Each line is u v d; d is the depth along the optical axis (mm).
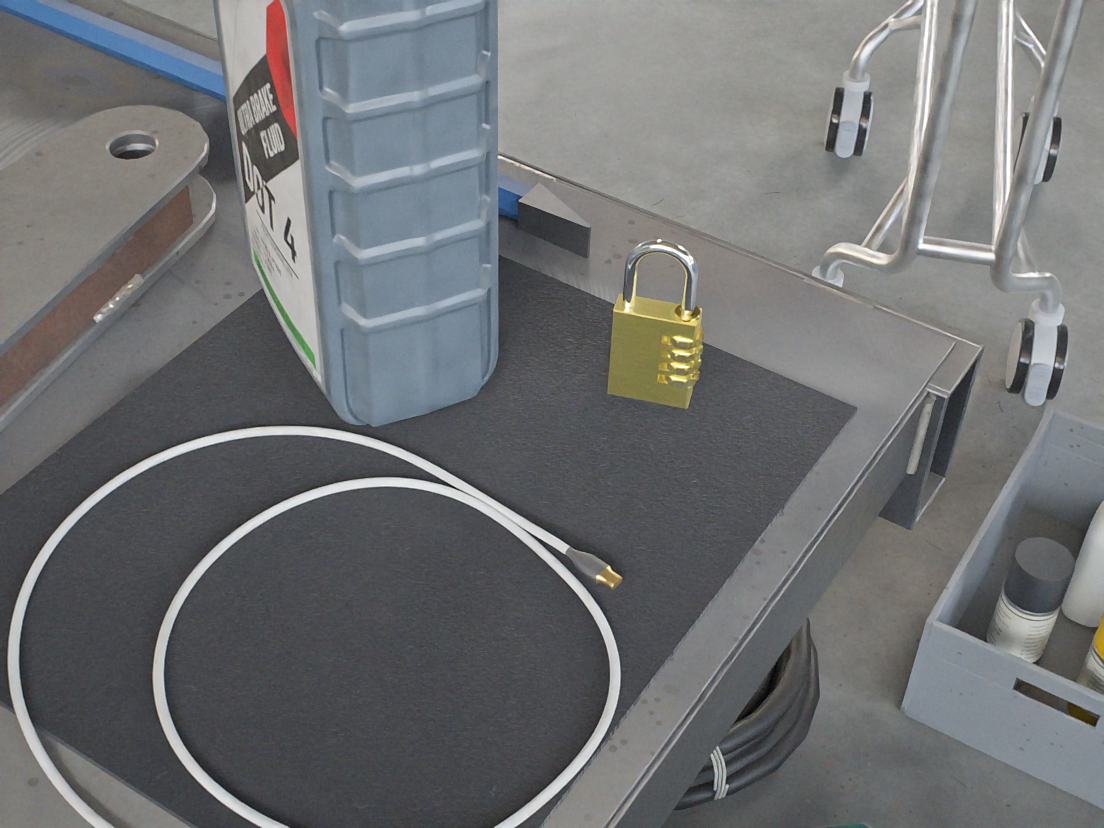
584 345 831
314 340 759
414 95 656
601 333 838
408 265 714
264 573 714
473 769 644
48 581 708
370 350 737
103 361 817
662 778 671
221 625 693
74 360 817
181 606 700
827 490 766
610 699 665
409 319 731
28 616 693
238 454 767
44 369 800
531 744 653
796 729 1810
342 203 689
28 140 955
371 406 760
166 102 988
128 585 707
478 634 693
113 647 683
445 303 736
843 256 2179
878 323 855
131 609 698
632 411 796
